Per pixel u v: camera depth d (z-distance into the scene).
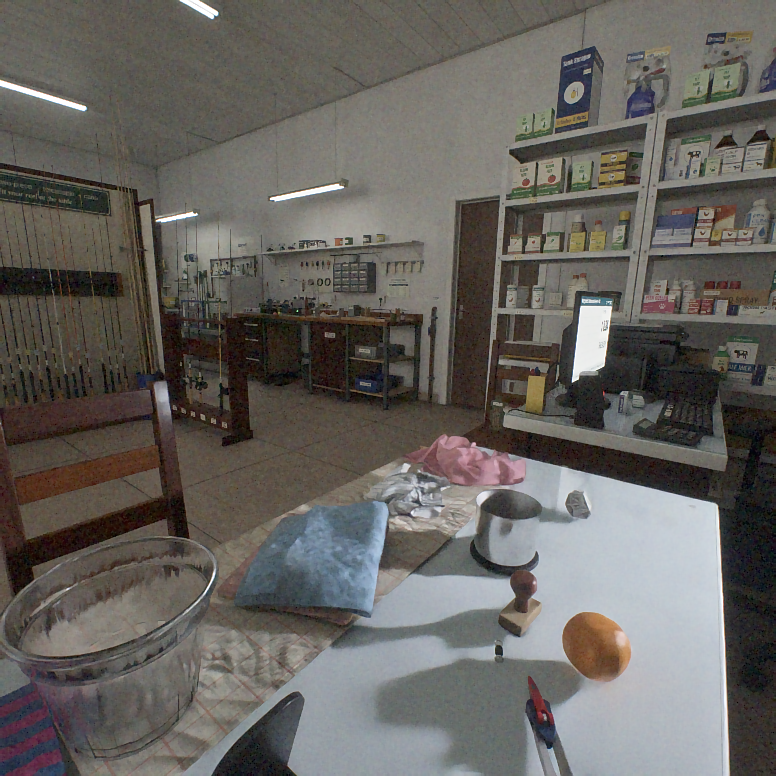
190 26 3.530
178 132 5.862
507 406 2.671
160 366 3.859
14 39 3.711
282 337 5.568
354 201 4.895
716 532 0.668
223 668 0.396
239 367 3.163
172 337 3.688
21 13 3.360
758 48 2.682
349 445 3.237
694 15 2.845
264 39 3.702
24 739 0.322
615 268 3.392
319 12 3.335
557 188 2.249
